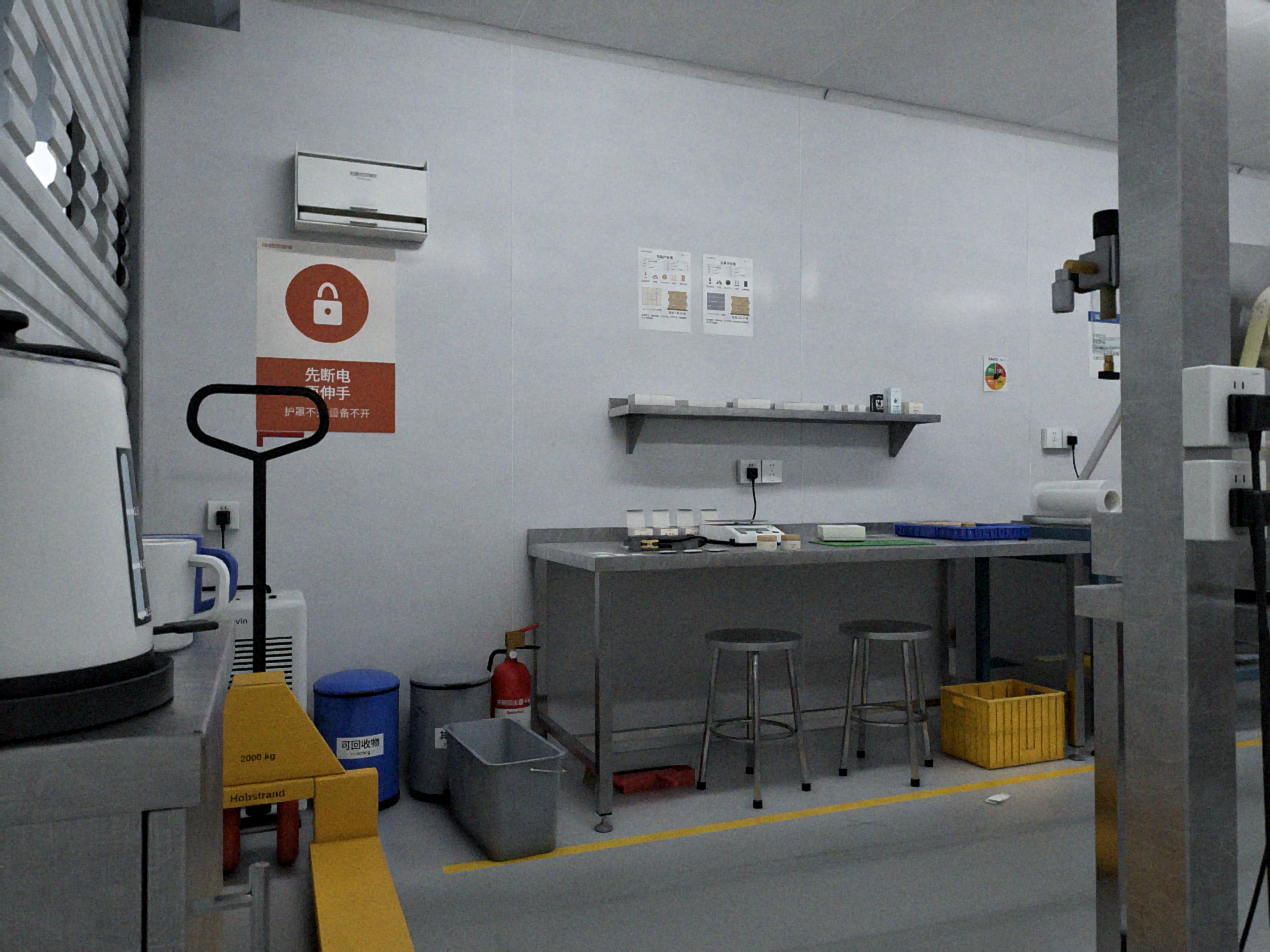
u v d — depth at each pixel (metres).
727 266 3.436
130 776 0.494
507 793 2.291
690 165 3.388
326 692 2.634
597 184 3.252
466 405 3.067
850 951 1.843
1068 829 2.497
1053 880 2.173
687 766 2.937
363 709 2.635
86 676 0.523
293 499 2.862
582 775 2.984
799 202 3.561
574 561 2.646
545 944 1.876
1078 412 4.078
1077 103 3.728
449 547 3.039
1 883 0.480
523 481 3.136
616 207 3.277
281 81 2.867
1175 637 1.000
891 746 3.307
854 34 3.155
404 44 3.009
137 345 2.446
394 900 1.892
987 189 3.905
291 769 2.194
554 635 3.169
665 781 2.776
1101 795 1.225
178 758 0.502
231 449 2.371
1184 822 0.990
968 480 3.845
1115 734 1.205
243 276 2.818
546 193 3.182
